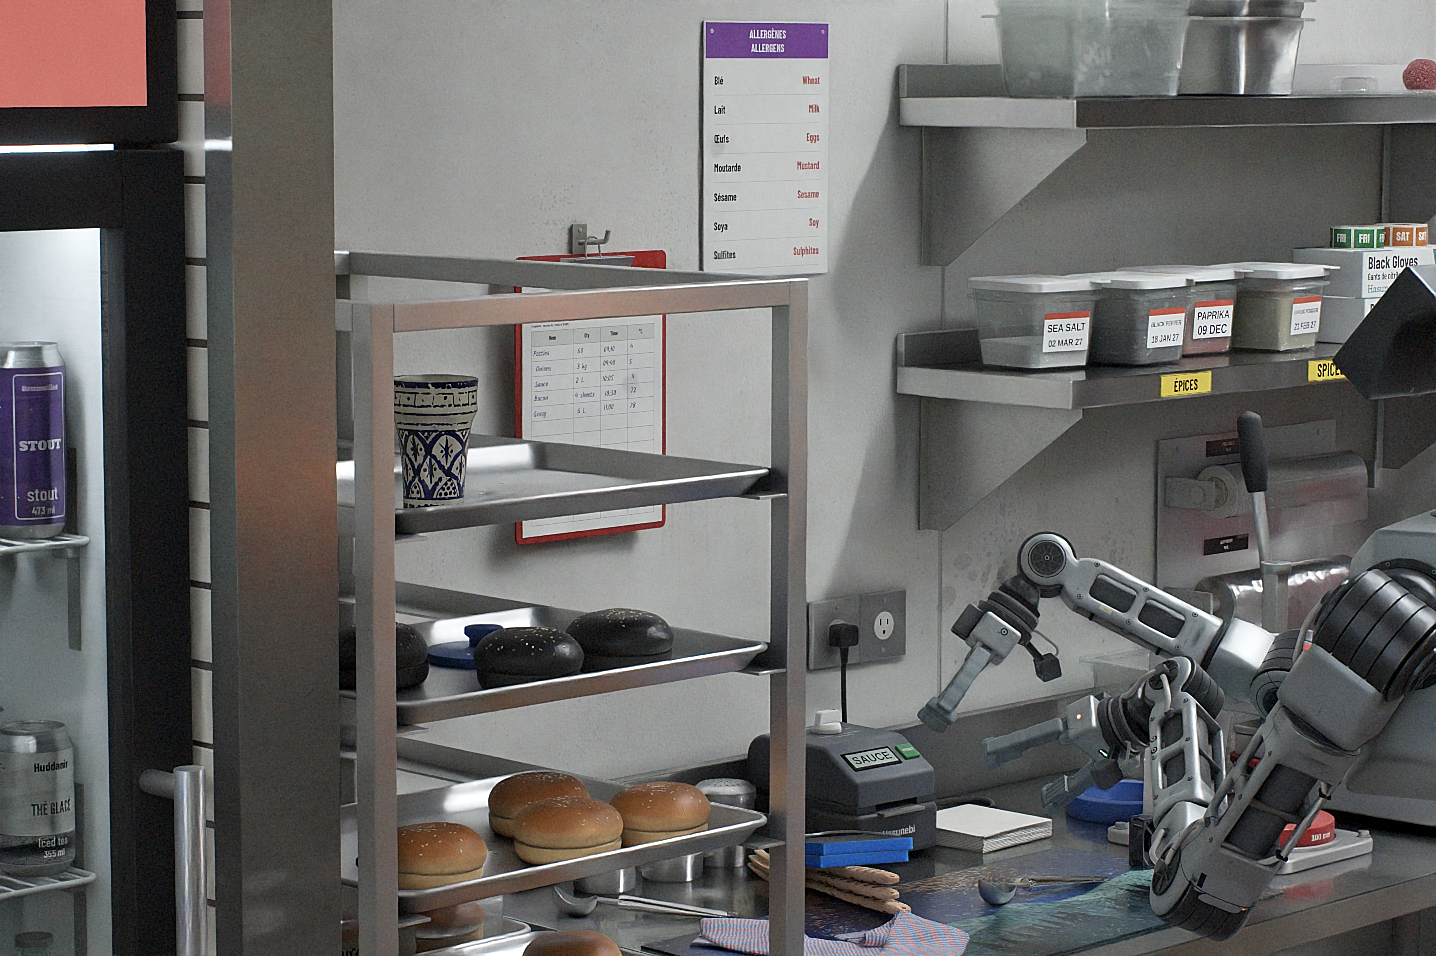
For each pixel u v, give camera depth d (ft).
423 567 12.940
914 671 14.861
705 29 13.674
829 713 13.973
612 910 12.958
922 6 14.546
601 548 13.551
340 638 10.654
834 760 13.673
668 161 13.622
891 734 13.969
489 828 11.312
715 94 13.740
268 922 9.635
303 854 9.700
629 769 13.755
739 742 14.167
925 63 14.588
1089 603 13.218
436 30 12.766
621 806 10.980
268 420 9.490
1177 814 11.751
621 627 10.874
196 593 9.610
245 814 9.549
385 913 10.028
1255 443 14.057
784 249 14.078
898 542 14.723
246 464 9.451
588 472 11.522
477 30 12.900
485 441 12.012
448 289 12.910
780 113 13.997
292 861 9.675
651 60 13.515
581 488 11.119
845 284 14.368
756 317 14.028
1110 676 15.776
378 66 12.595
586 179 13.335
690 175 13.710
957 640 15.035
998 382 14.221
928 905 12.999
